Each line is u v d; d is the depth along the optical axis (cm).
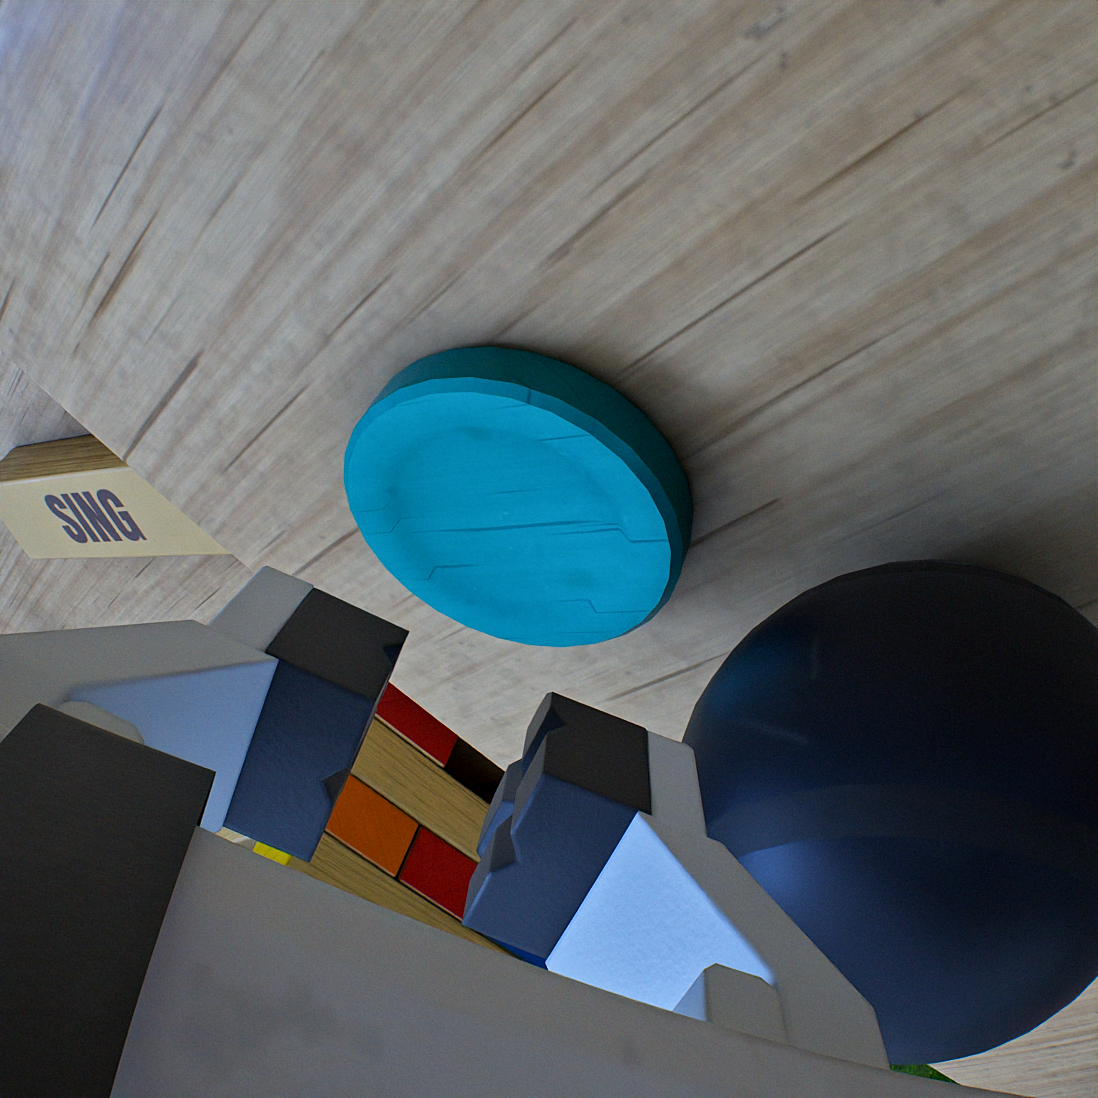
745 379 13.5
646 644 18.1
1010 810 9.6
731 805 11.4
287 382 16.3
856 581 12.6
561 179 12.2
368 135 12.5
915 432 13.1
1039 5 8.7
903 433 13.2
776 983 5.9
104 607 61.7
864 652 11.1
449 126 12.1
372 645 8.2
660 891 7.1
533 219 12.7
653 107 11.1
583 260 13.0
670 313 13.1
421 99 11.9
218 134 13.2
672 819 7.6
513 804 8.7
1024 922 9.5
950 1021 9.9
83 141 13.9
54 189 14.7
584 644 16.8
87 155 14.0
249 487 18.5
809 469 14.2
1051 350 11.6
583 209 12.4
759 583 16.1
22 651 5.7
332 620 8.2
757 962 6.1
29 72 13.1
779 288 12.3
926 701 10.4
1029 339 11.6
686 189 11.8
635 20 10.4
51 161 14.3
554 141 11.9
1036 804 9.6
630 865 7.4
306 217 13.8
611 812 7.6
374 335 15.0
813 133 10.7
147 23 12.1
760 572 15.9
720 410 14.0
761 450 14.2
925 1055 10.6
